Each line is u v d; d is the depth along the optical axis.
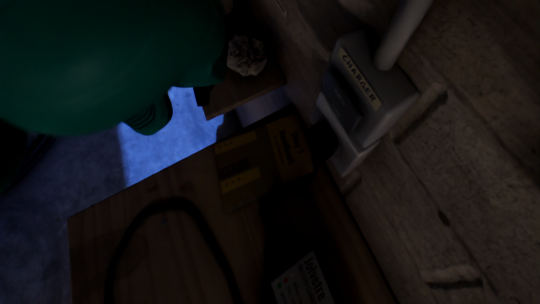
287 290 0.352
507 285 0.226
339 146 0.336
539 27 0.157
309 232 0.432
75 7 0.077
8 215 0.963
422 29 0.228
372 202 0.387
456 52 0.207
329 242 0.429
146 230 0.391
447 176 0.250
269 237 0.417
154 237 0.388
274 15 0.518
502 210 0.210
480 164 0.216
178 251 0.385
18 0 0.073
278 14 0.499
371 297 0.399
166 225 0.399
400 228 0.343
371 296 0.400
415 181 0.292
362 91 0.251
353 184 0.424
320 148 0.323
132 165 1.134
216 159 0.463
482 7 0.181
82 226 0.379
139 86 0.088
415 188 0.295
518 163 0.189
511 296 0.225
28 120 0.078
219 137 1.277
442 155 0.248
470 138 0.217
